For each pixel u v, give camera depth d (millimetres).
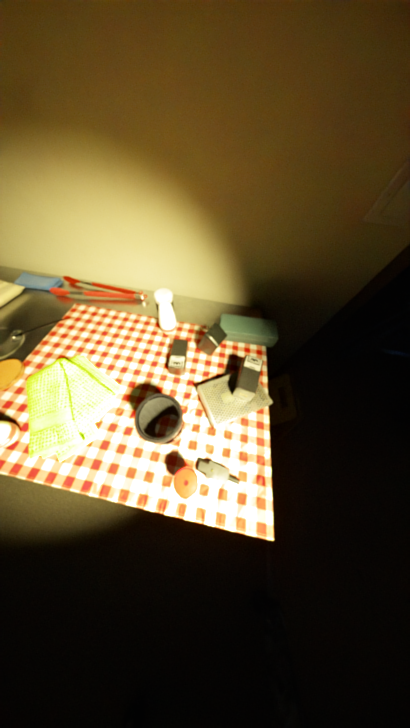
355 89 241
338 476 1039
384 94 240
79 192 408
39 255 586
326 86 243
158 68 255
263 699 638
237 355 463
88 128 319
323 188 327
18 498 911
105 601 742
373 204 331
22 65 275
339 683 664
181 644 693
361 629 736
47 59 266
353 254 409
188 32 229
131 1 220
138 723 569
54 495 924
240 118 279
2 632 688
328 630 730
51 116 315
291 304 561
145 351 455
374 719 628
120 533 858
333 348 1592
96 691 630
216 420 330
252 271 492
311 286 497
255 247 437
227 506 290
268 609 722
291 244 416
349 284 471
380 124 260
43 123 324
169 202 391
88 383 372
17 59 271
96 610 728
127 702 622
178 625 718
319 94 249
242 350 473
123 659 669
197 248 466
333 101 251
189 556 827
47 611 720
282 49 227
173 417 366
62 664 656
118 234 475
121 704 619
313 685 659
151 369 427
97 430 341
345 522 924
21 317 501
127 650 680
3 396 372
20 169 391
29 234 526
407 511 963
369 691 658
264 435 355
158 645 689
